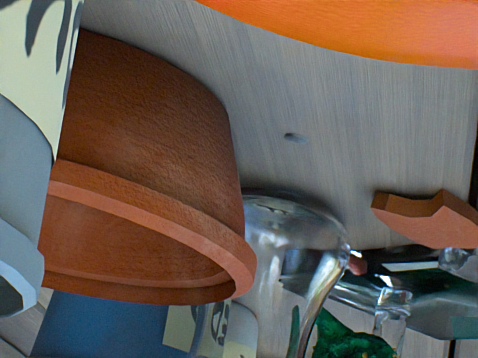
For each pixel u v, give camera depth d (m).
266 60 0.376
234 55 0.378
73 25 0.258
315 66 0.372
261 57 0.375
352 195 0.472
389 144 0.415
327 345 0.541
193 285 0.445
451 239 0.465
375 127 0.405
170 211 0.360
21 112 0.235
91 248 0.470
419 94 0.373
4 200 0.229
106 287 0.468
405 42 0.157
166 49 0.385
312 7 0.154
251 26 0.356
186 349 0.515
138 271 0.461
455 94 0.367
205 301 0.438
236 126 0.432
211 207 0.379
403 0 0.151
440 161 0.419
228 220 0.387
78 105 0.365
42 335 0.528
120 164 0.360
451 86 0.363
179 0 0.352
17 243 0.229
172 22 0.366
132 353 0.506
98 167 0.357
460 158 0.413
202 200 0.375
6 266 0.227
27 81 0.236
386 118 0.396
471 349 0.660
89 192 0.350
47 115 0.246
